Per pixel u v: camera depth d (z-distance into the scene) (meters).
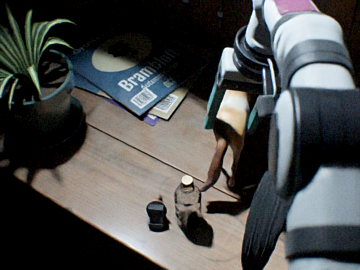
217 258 0.693
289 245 0.264
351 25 0.794
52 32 1.069
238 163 0.808
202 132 0.856
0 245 1.491
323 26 0.328
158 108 0.887
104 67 0.944
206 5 0.950
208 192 0.771
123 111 0.896
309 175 0.258
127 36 1.008
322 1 0.794
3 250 1.521
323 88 0.279
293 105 0.273
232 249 0.702
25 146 0.823
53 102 0.762
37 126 0.803
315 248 0.242
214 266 0.685
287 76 0.319
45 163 0.819
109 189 0.780
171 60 0.951
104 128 0.869
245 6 0.897
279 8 0.411
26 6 1.148
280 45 0.343
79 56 0.973
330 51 0.309
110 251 0.855
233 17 0.932
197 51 0.993
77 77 0.951
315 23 0.330
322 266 0.239
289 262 0.272
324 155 0.255
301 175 0.259
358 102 0.264
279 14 0.399
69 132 0.859
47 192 0.779
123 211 0.752
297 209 0.261
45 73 0.819
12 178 0.819
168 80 0.921
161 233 0.724
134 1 1.058
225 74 0.601
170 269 0.684
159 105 0.892
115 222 0.739
